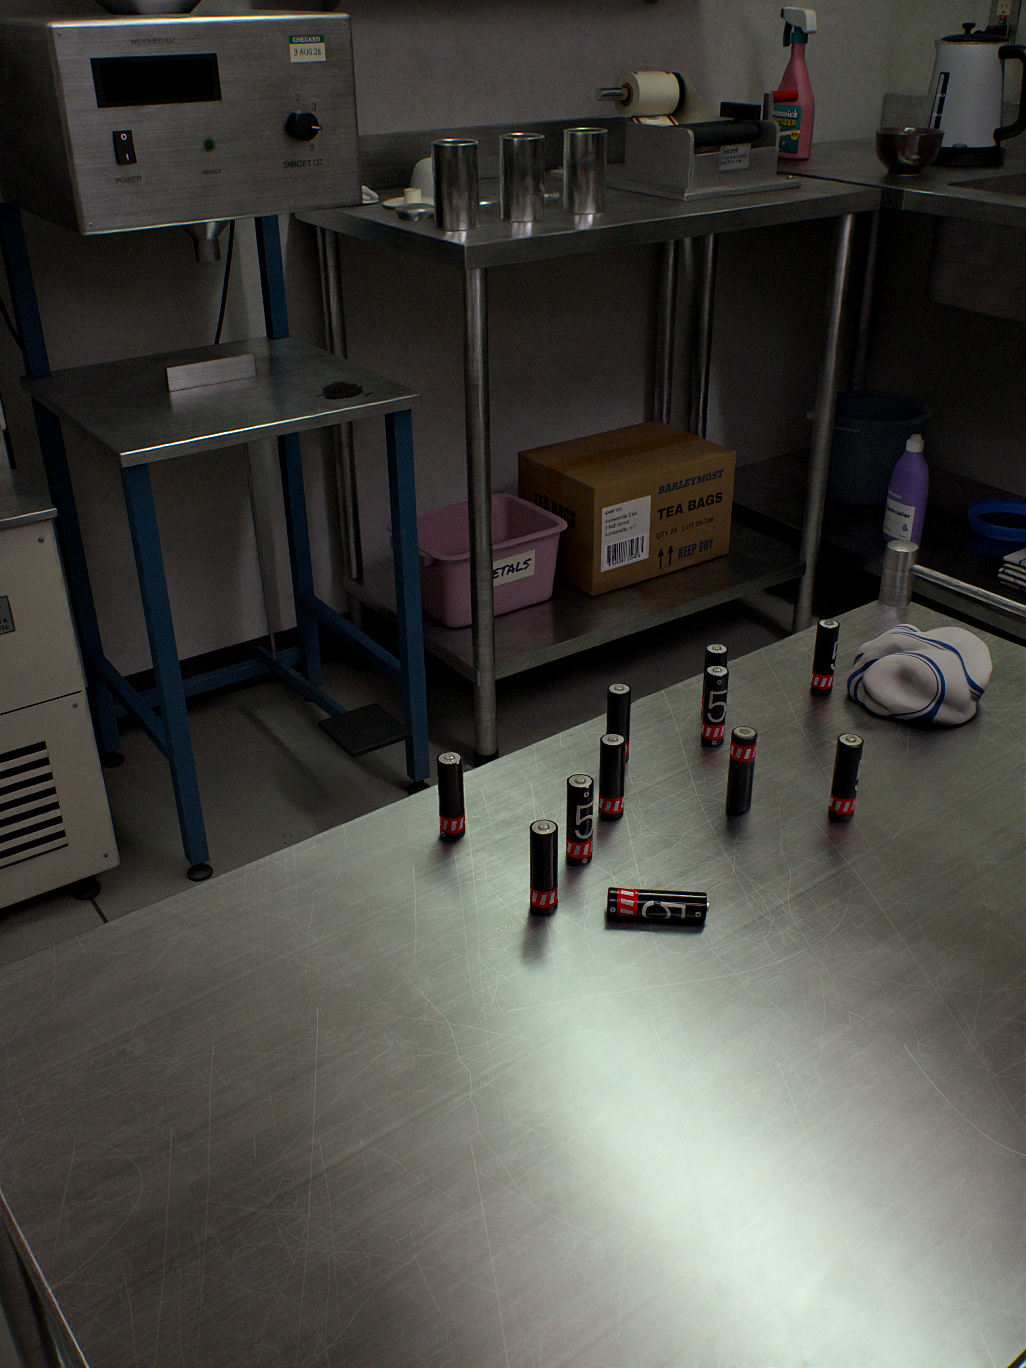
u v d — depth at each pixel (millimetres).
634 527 2399
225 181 1664
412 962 610
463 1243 474
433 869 673
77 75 1515
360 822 711
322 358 2030
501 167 1930
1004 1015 575
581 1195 493
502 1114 528
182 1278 463
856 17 2746
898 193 2224
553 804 724
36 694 1751
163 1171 504
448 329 2472
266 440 2344
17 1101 537
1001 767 753
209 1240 477
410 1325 446
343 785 2220
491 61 2303
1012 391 2837
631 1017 576
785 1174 500
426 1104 533
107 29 1514
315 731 2379
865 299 3021
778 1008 580
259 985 597
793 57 2495
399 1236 477
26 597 1689
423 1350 438
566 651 2262
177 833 2100
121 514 2240
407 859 681
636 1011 579
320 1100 535
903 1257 468
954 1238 474
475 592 2093
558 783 743
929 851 682
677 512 2448
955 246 2250
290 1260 469
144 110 1573
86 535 2219
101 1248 474
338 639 2604
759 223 2086
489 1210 487
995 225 2175
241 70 1620
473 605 2109
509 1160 507
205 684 2326
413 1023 574
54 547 1685
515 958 611
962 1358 433
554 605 2382
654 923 633
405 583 1992
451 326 2473
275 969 606
